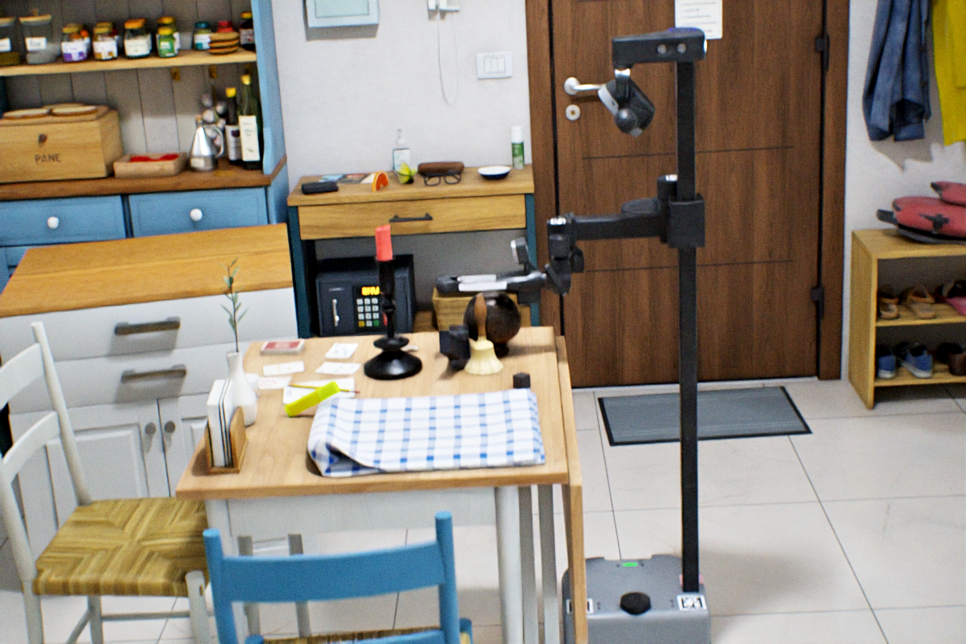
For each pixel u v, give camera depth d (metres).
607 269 4.839
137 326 3.574
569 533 2.676
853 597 3.535
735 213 4.770
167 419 3.694
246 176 4.406
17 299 3.622
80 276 3.794
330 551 3.941
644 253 4.819
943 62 4.426
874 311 4.558
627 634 3.214
